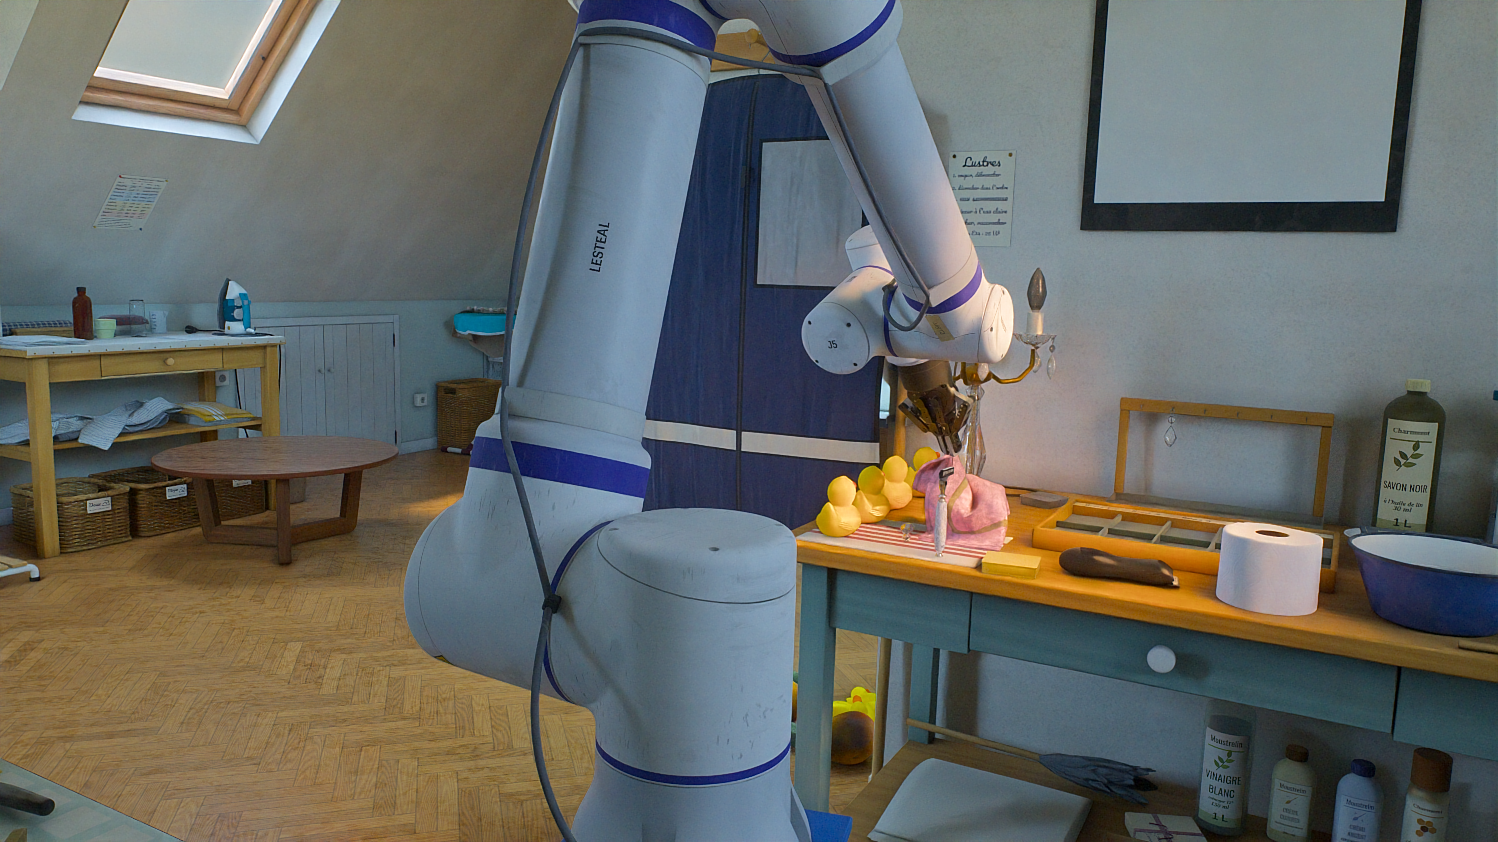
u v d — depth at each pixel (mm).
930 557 1510
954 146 2055
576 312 901
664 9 932
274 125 4545
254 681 2893
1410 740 1254
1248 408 1811
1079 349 1983
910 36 2074
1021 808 1798
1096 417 1981
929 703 2108
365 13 4373
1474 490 1706
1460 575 1190
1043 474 2041
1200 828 1822
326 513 4831
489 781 2371
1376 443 1766
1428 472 1645
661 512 882
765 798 811
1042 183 1982
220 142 4430
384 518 4768
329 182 5050
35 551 4087
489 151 5652
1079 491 2011
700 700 774
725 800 789
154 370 4317
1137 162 1890
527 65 5288
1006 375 2055
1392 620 1271
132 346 4187
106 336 4359
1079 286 1970
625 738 795
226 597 3600
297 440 4516
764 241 2129
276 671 2967
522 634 842
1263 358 1834
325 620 3398
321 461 4062
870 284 1389
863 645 3308
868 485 1698
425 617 905
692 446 2273
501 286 6880
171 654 3072
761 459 2183
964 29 2022
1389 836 1820
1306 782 1749
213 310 5217
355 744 2534
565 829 761
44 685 2827
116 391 4834
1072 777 1937
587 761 2480
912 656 2116
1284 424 1829
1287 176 1778
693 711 774
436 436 6613
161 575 3826
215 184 4599
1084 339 1976
